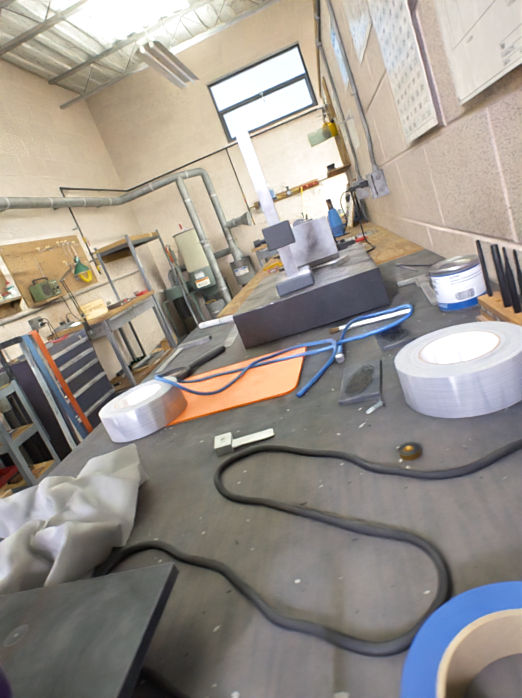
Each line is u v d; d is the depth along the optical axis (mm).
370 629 242
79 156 5274
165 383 709
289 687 228
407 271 1067
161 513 436
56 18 3506
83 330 3560
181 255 5932
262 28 5340
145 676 259
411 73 820
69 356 3297
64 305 4154
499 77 486
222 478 458
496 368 382
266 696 228
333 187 5817
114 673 219
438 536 286
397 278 1035
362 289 829
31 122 4544
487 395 389
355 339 700
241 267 5886
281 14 5267
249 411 602
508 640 202
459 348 484
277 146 5747
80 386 3311
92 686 217
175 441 596
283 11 5255
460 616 206
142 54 3712
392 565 278
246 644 262
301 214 5981
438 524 296
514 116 509
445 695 179
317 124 5601
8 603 306
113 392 3690
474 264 647
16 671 244
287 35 5330
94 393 3445
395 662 221
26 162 4257
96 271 4866
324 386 590
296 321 866
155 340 5705
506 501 293
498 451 332
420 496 327
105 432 740
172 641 283
